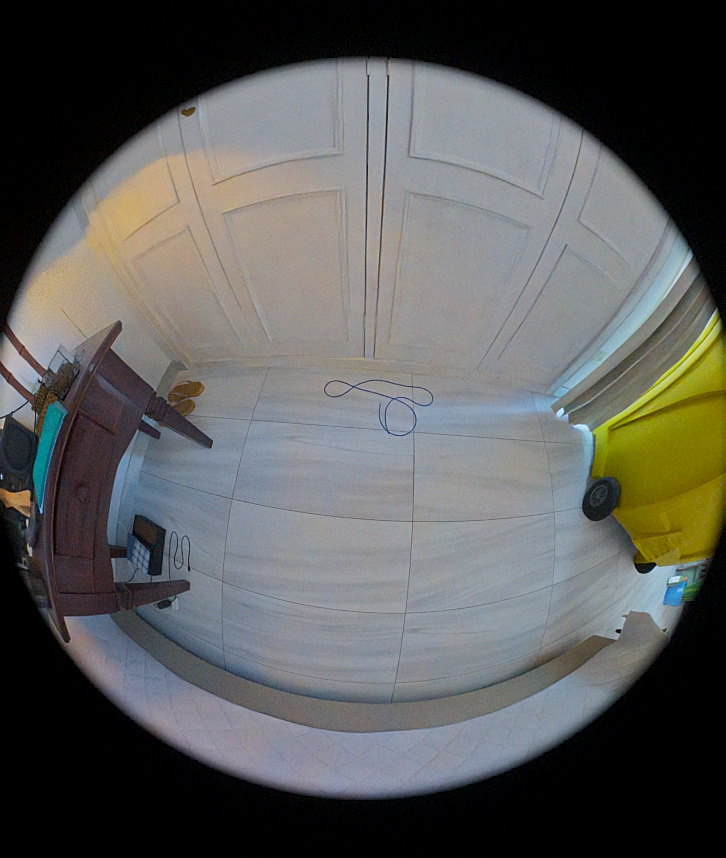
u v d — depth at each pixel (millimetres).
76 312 216
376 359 802
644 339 252
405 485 668
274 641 439
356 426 751
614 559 455
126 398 320
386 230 368
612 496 438
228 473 674
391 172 233
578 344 520
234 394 810
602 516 451
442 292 509
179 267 395
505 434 740
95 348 197
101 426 244
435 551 579
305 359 815
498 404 795
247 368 866
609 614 317
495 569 540
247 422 757
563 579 481
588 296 349
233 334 694
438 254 407
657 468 265
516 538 578
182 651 297
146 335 620
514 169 147
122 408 311
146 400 385
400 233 371
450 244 375
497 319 550
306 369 856
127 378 313
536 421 765
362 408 780
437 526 612
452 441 729
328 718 214
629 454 443
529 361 679
